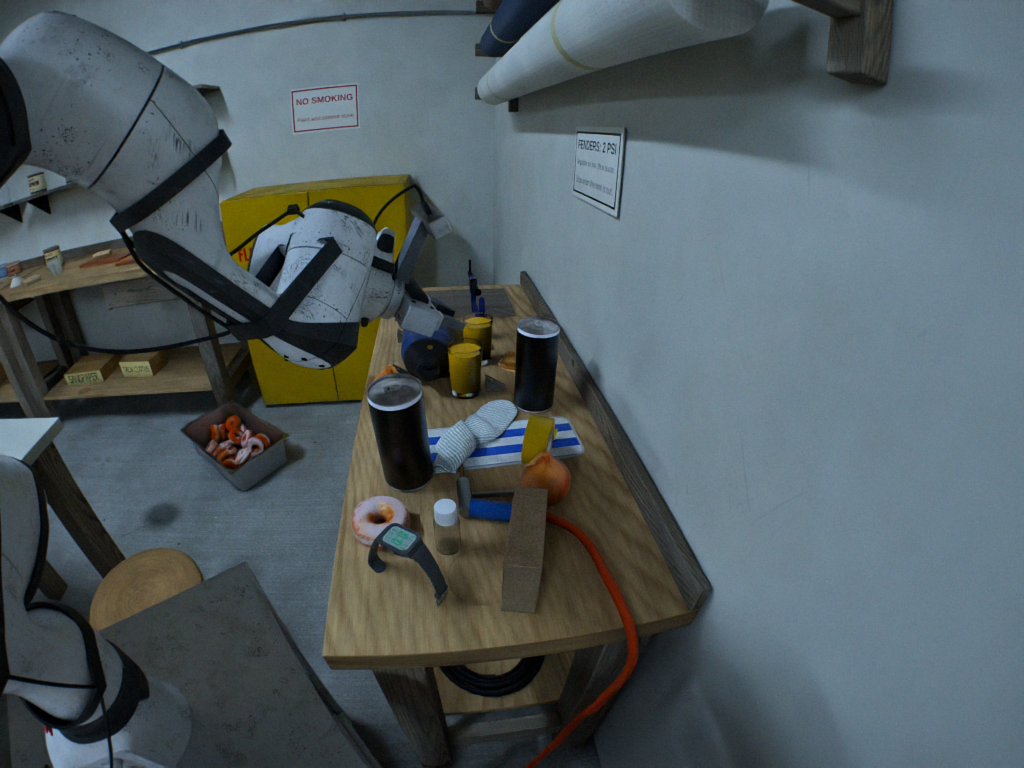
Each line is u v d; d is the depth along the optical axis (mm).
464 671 953
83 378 2035
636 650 506
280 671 485
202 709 417
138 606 771
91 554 1006
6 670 172
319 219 428
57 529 1405
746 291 444
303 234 428
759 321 427
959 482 204
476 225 2425
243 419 2069
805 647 339
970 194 179
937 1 153
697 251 533
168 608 535
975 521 188
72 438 1949
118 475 1752
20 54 136
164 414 2208
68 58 160
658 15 293
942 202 202
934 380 227
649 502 663
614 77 702
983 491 184
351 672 1139
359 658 483
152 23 1536
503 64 893
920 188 218
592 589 574
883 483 273
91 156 206
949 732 165
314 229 426
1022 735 112
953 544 203
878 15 191
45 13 143
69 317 2161
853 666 275
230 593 578
